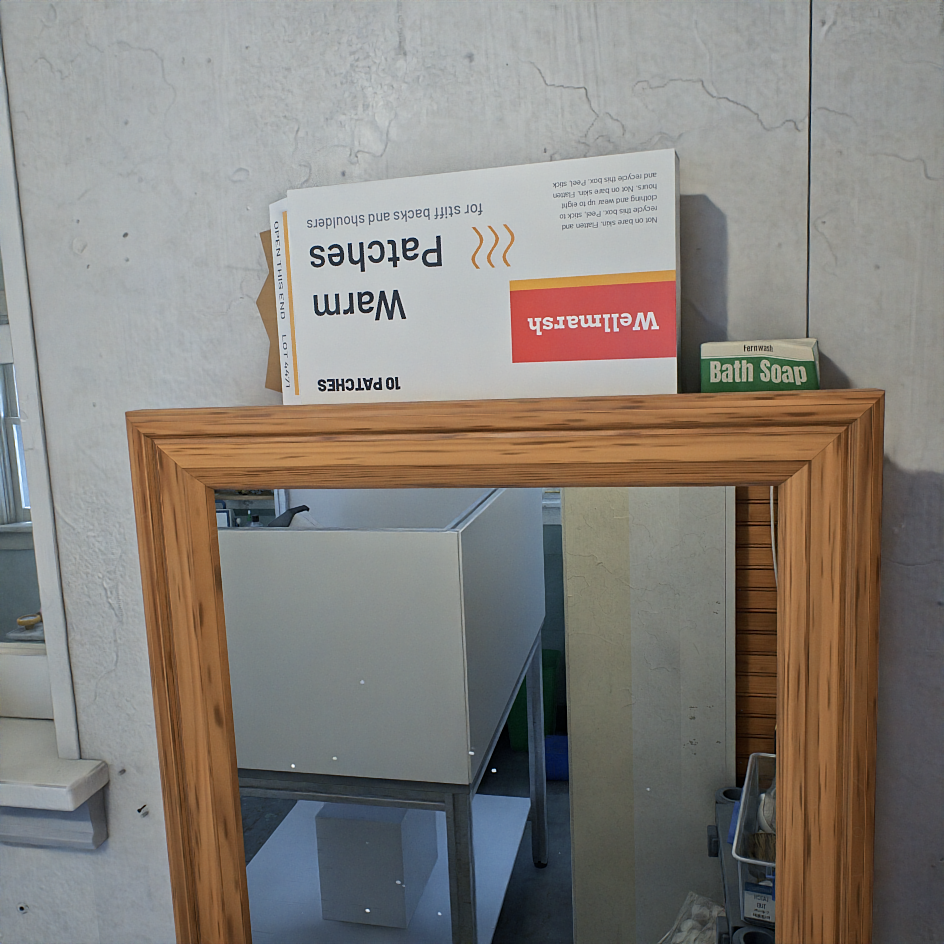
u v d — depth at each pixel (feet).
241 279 1.933
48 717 2.450
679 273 1.601
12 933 2.337
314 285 1.746
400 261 1.683
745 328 1.726
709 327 1.740
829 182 1.656
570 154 1.748
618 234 1.548
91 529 2.106
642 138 1.715
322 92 1.835
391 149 1.822
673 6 1.669
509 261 1.616
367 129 1.826
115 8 1.904
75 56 1.939
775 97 1.654
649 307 1.550
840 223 1.662
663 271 1.534
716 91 1.675
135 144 1.939
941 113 1.600
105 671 2.156
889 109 1.617
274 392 1.955
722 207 1.702
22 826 2.214
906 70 1.602
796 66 1.639
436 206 1.645
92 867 2.250
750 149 1.677
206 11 1.862
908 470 1.700
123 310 2.004
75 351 2.045
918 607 1.733
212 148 1.903
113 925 2.263
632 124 1.715
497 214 1.611
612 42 1.701
